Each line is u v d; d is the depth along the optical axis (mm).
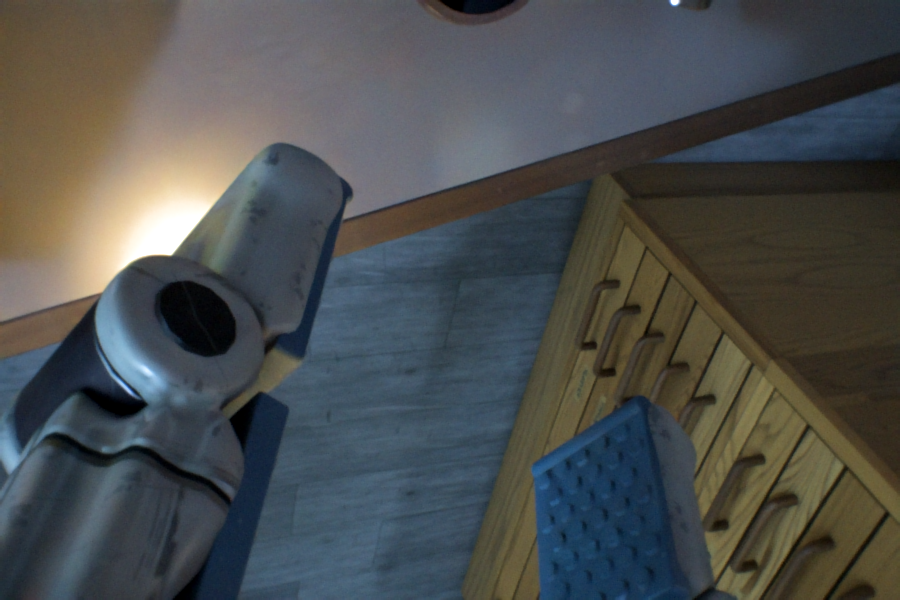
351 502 1842
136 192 304
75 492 74
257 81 295
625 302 1418
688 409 1224
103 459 77
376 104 316
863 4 368
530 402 1800
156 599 67
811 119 1634
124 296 80
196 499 74
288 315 93
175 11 273
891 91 1663
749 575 1195
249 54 289
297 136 313
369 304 1529
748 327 1176
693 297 1263
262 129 307
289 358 92
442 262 1529
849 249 1409
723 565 1243
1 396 1378
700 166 1584
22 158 284
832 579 1063
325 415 1657
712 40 352
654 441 135
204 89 291
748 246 1354
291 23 288
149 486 73
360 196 338
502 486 1946
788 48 368
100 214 305
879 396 1113
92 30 268
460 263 1545
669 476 131
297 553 1882
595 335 1500
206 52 284
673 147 379
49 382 86
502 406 1825
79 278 317
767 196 1508
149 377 78
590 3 322
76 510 73
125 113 286
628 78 348
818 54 376
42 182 291
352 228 345
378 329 1572
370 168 332
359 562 1981
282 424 85
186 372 80
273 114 305
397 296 1540
